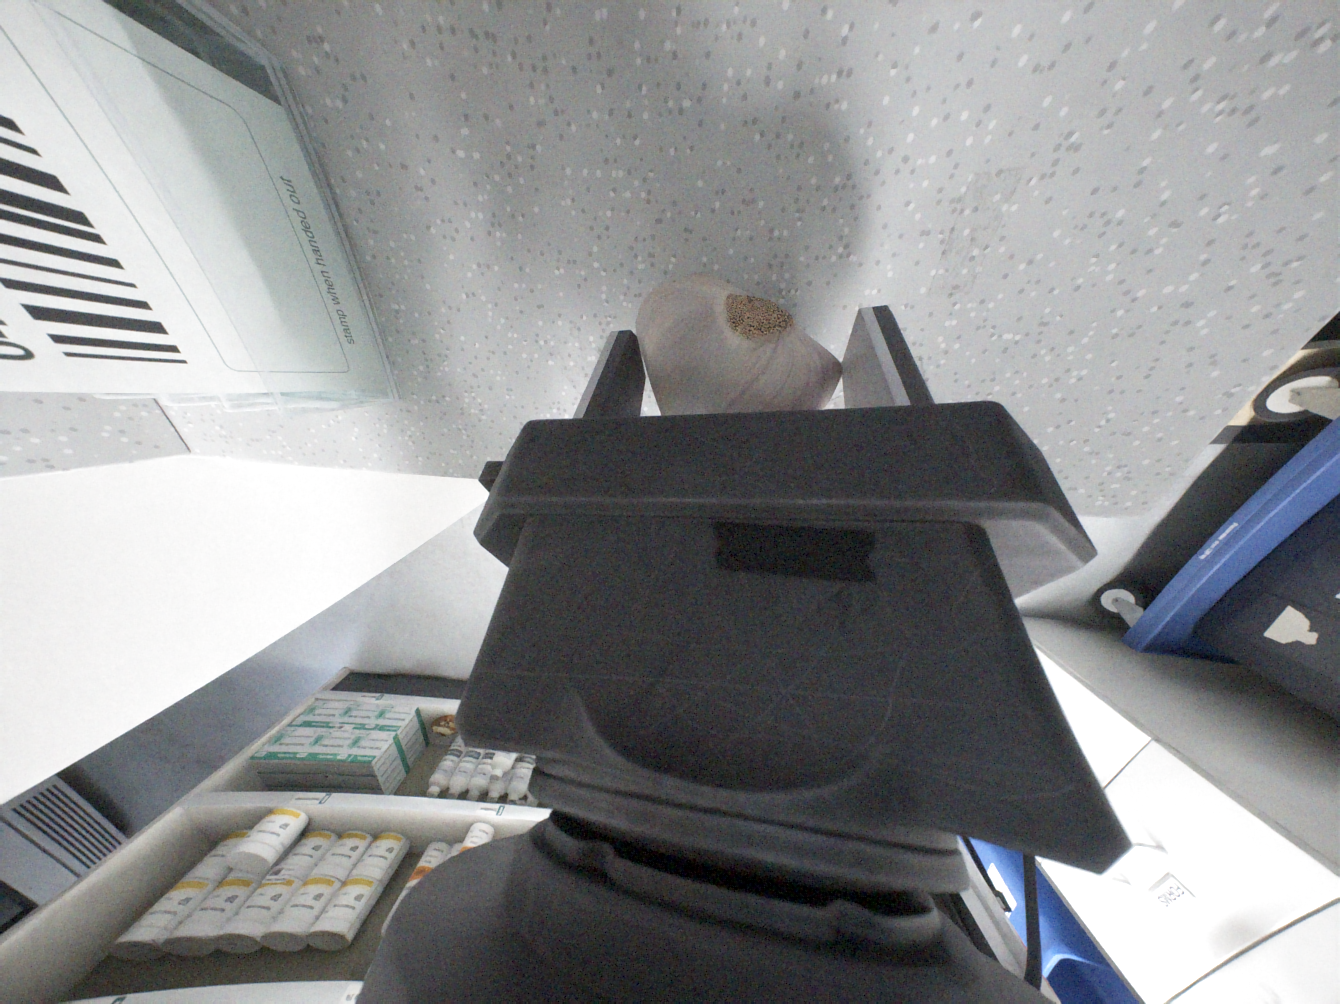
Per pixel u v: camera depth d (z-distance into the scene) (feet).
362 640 5.107
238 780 4.353
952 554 0.186
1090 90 0.399
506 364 0.545
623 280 0.486
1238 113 0.404
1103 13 0.384
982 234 0.438
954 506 0.191
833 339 0.491
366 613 4.886
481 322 0.525
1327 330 2.829
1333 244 0.437
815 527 0.204
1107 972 4.377
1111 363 0.481
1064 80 0.397
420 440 0.611
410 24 0.422
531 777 0.189
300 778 4.469
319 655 5.300
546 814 3.761
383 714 4.765
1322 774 2.775
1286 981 2.495
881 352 0.321
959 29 0.387
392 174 0.470
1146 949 2.971
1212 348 0.472
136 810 7.168
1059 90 0.399
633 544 0.217
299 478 0.852
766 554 0.199
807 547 0.198
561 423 0.269
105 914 3.749
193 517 0.703
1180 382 0.486
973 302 0.463
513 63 0.421
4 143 0.342
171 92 0.395
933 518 0.194
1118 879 3.007
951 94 0.401
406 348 0.551
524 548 0.228
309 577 0.888
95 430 0.581
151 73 0.387
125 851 3.744
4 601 0.571
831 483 0.208
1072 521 0.205
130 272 0.380
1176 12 0.384
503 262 0.492
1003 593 0.175
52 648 0.603
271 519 0.808
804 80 0.403
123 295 0.378
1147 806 2.876
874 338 0.335
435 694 5.072
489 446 0.603
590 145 0.437
